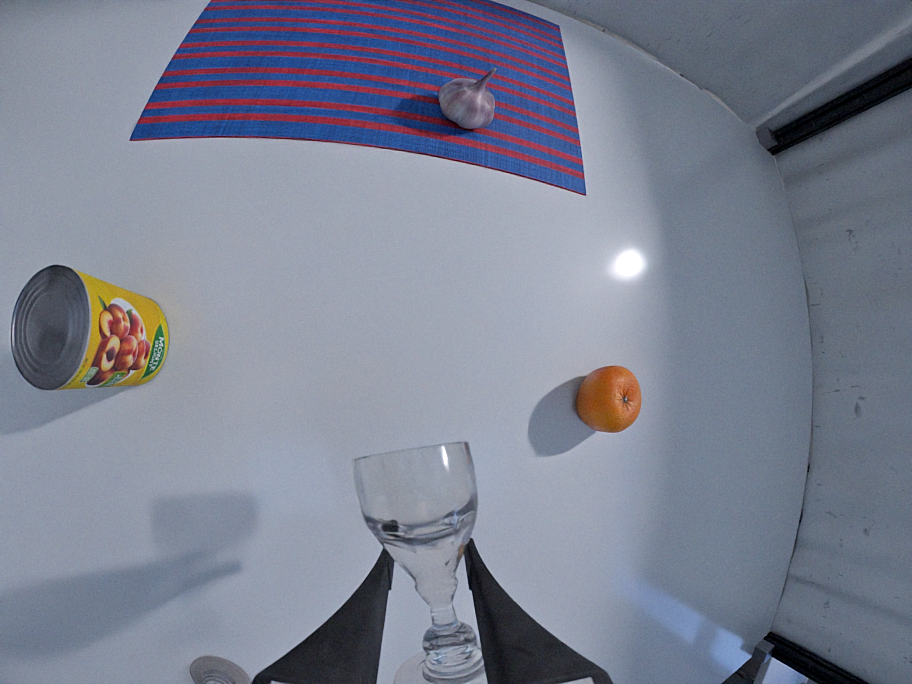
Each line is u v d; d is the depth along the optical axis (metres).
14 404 0.163
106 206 0.208
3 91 0.157
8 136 0.164
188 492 0.213
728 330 0.396
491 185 0.310
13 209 0.170
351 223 0.272
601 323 0.328
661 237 0.369
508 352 0.297
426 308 0.282
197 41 0.237
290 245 0.257
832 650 0.289
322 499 0.245
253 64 0.255
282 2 0.267
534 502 0.291
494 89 0.324
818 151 0.446
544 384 0.304
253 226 0.250
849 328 0.423
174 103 0.229
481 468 0.281
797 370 0.473
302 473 0.243
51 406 0.178
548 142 0.333
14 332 0.106
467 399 0.284
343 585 0.239
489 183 0.310
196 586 0.201
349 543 0.246
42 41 0.172
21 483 0.156
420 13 0.313
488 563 0.274
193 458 0.219
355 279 0.269
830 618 0.323
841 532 0.371
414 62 0.302
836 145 0.401
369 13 0.295
